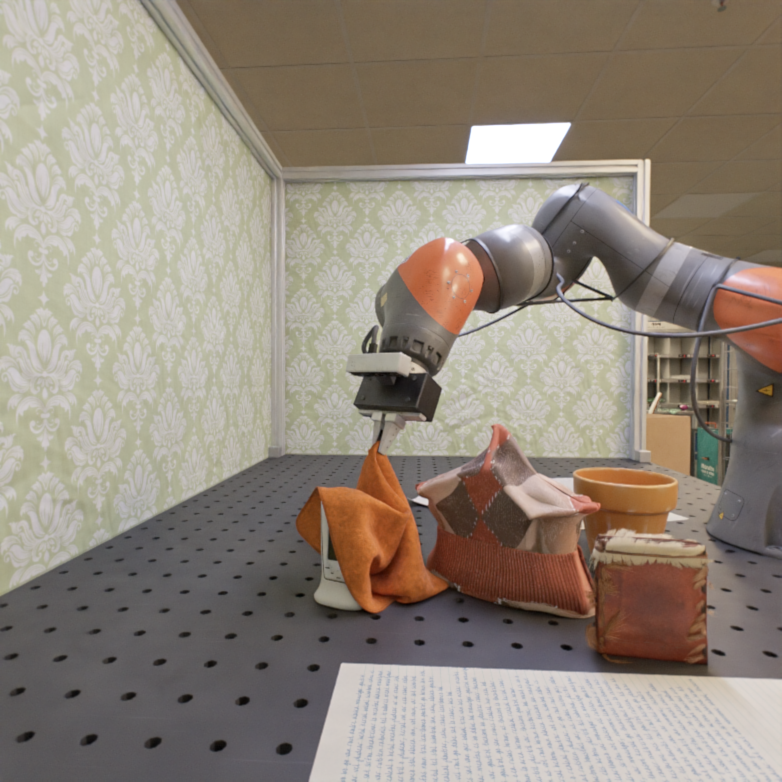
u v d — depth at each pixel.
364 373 0.652
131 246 0.897
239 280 1.438
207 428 1.224
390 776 0.339
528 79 2.450
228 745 0.368
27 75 0.657
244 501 1.100
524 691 0.432
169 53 1.030
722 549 0.799
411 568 0.602
